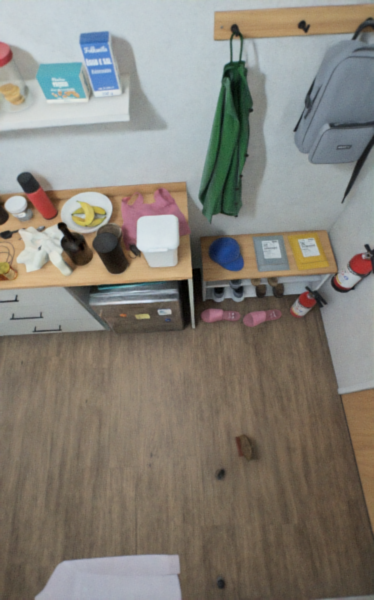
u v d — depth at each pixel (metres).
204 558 1.695
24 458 1.919
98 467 1.890
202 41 0.968
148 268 1.416
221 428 1.962
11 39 0.932
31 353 2.188
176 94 1.125
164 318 1.913
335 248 1.963
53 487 1.852
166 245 1.223
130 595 1.633
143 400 2.043
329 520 1.750
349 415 1.912
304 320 2.233
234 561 1.686
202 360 2.138
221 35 0.941
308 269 1.895
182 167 1.457
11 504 1.821
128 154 1.368
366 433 1.725
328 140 1.096
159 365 2.132
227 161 1.230
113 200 1.580
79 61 1.002
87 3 0.863
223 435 1.945
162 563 1.688
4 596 1.646
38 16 0.883
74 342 2.213
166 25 0.923
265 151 1.392
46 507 1.811
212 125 1.141
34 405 2.046
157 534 1.745
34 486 1.856
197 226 1.908
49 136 1.258
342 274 1.644
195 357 2.148
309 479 1.835
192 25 0.927
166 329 2.137
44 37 0.933
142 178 1.509
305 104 1.105
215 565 1.681
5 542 1.746
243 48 0.993
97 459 1.908
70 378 2.112
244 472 1.859
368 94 1.015
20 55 0.975
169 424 1.979
